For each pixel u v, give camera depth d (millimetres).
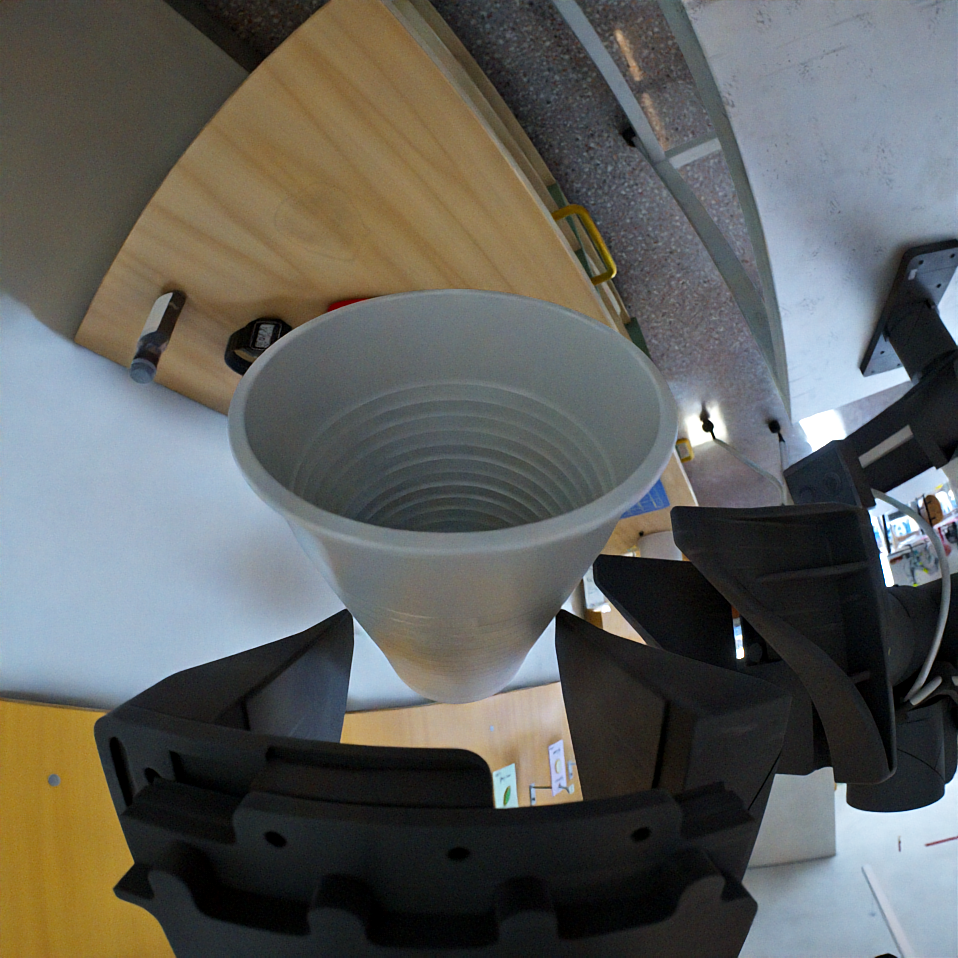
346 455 136
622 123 815
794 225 238
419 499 167
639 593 173
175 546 350
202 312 299
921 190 184
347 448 136
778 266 275
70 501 269
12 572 211
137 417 342
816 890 2118
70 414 281
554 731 754
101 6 279
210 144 180
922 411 269
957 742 132
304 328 107
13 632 199
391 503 160
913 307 280
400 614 86
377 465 148
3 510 214
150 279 256
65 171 273
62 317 279
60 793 158
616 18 576
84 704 229
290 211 237
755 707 58
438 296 125
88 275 305
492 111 522
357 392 131
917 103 132
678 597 179
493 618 87
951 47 96
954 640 149
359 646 513
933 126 140
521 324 128
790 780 3072
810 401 463
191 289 276
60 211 273
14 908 100
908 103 134
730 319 1468
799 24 115
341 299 315
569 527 63
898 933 1106
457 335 134
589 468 129
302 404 113
